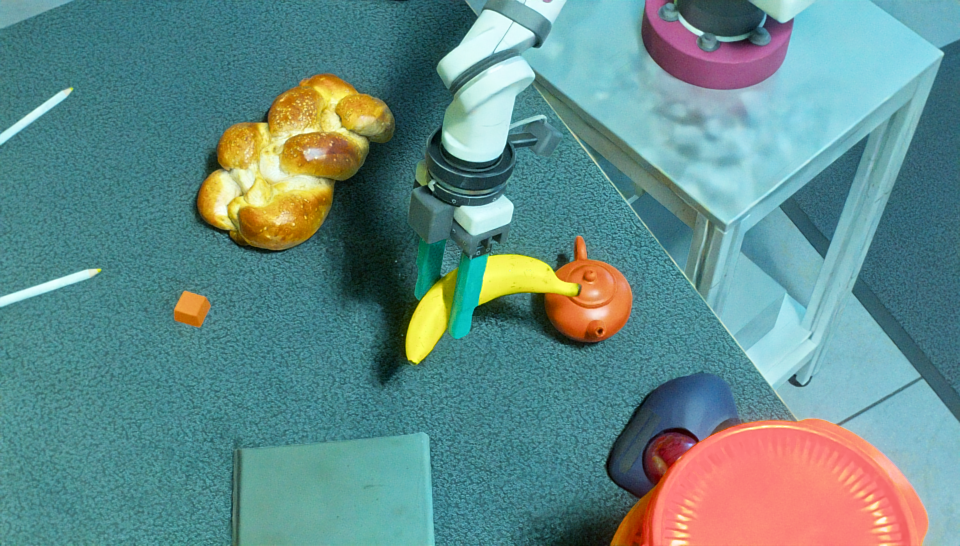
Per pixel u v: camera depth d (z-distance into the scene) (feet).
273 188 4.425
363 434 4.087
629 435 3.998
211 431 4.086
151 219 4.538
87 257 4.447
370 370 4.213
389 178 4.642
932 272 7.630
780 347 6.775
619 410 4.140
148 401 4.142
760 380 4.202
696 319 4.328
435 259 3.883
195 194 4.599
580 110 5.061
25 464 4.010
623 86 5.104
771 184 4.844
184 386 4.174
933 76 5.325
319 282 4.398
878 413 7.126
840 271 6.340
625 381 4.198
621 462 3.956
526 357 4.244
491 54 3.322
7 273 4.408
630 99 5.067
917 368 7.273
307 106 4.520
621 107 5.044
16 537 3.873
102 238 4.492
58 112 4.809
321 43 5.002
